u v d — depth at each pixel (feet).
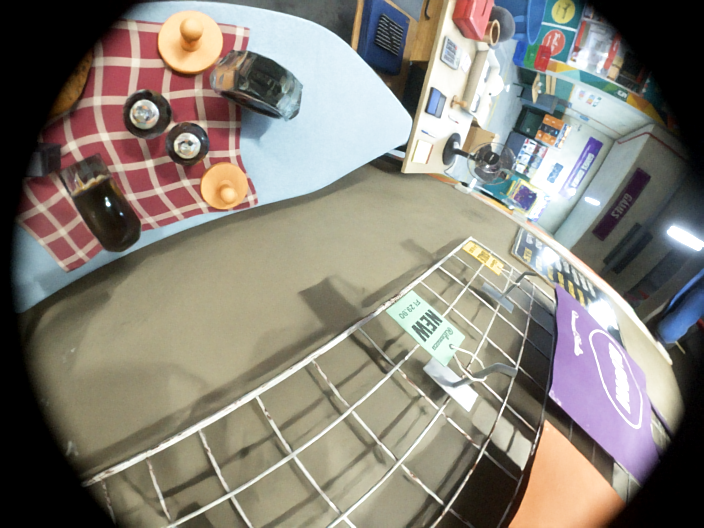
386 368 0.728
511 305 1.003
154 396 0.420
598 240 6.841
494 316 0.930
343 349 0.761
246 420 0.488
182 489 0.252
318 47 0.690
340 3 1.628
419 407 0.623
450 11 0.967
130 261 0.807
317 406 0.580
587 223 7.483
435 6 0.987
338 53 0.776
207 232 1.149
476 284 1.215
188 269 0.886
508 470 0.424
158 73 0.333
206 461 0.348
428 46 1.380
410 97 3.355
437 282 1.159
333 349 0.754
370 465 0.458
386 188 2.288
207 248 1.035
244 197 1.079
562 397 0.456
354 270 1.114
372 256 1.235
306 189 1.390
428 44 1.364
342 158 1.413
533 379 0.674
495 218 2.420
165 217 0.764
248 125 0.806
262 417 0.510
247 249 1.091
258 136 0.888
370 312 0.920
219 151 0.788
